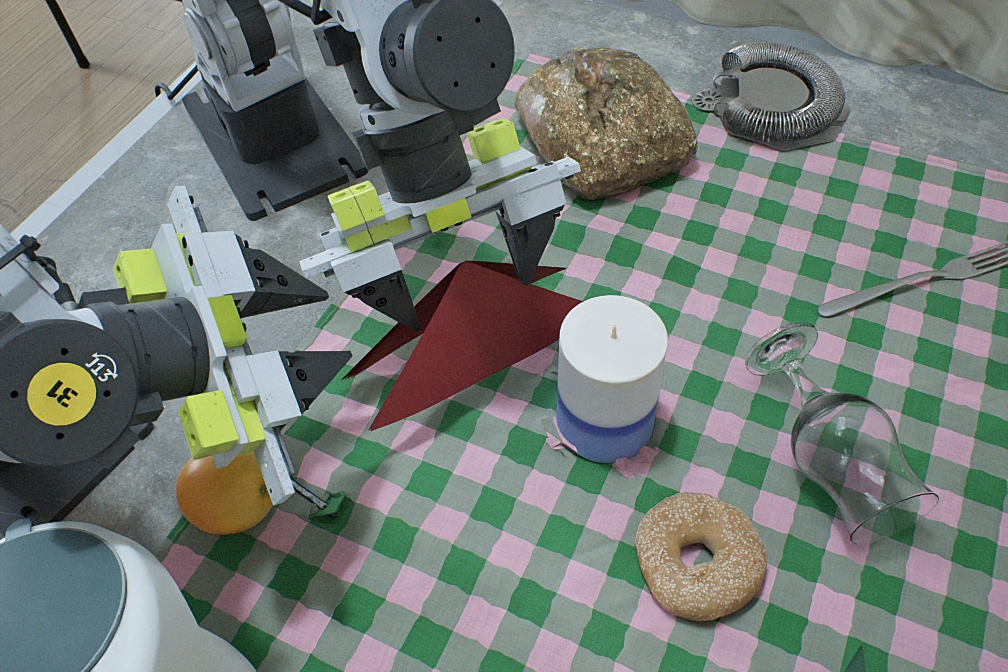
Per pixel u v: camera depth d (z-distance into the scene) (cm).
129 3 248.0
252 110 79.6
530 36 96.7
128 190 84.3
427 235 58.4
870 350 69.3
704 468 63.6
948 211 78.0
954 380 67.3
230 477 57.8
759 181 81.3
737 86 89.3
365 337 72.2
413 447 65.7
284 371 49.2
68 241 80.5
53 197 84.6
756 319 71.6
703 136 85.4
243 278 50.5
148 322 45.2
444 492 63.3
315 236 79.5
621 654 55.9
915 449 63.8
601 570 59.3
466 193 55.2
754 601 57.6
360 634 57.4
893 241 76.1
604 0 238.9
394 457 65.2
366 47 46.8
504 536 61.1
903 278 72.0
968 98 87.3
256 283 51.2
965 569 58.3
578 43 95.6
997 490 61.6
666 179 82.0
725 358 69.4
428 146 53.5
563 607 57.8
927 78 89.4
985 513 60.6
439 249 77.7
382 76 47.8
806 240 76.6
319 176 82.9
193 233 49.9
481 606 58.0
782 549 59.6
